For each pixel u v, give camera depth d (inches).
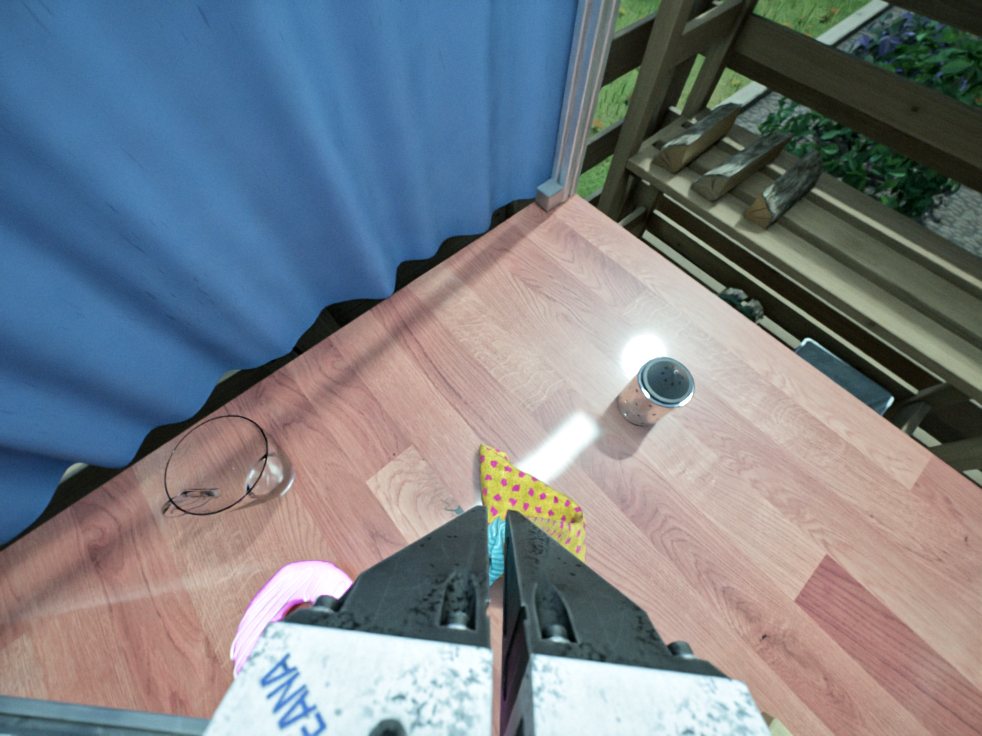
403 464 14.97
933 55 41.83
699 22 26.38
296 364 16.89
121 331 12.28
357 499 14.41
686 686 2.68
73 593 13.11
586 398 16.13
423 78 12.87
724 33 29.17
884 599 12.93
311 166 11.92
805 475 14.72
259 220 12.99
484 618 3.07
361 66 11.51
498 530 4.96
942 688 11.90
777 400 16.06
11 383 11.04
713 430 15.51
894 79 25.17
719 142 33.61
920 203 45.51
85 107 8.17
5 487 13.10
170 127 9.56
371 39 10.91
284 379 16.58
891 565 13.37
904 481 14.61
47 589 13.17
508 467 13.86
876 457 15.01
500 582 13.20
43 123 7.82
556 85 16.51
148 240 10.53
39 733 2.38
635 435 15.43
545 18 14.04
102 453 13.95
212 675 12.12
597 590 3.70
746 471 14.80
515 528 4.74
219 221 11.71
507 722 3.14
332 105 11.52
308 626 2.65
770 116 51.99
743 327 17.62
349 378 16.58
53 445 12.42
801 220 29.15
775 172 31.67
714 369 16.70
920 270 27.02
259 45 9.04
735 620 12.69
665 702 2.56
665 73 26.94
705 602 12.92
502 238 20.05
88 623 12.73
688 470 14.82
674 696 2.61
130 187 9.51
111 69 8.15
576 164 19.53
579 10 13.94
